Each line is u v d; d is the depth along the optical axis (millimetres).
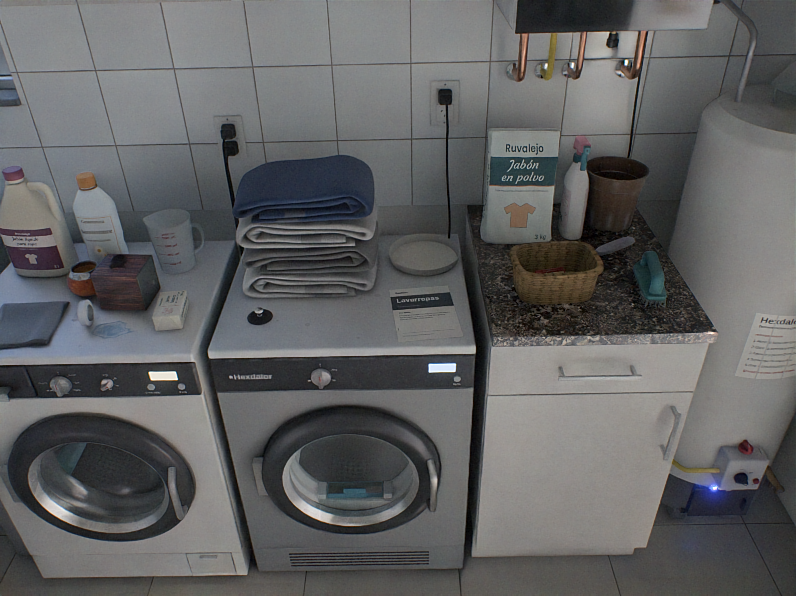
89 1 1338
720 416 1811
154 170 1883
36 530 1836
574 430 1622
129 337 1540
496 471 1704
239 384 1545
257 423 1621
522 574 1958
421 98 1769
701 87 1754
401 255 1810
